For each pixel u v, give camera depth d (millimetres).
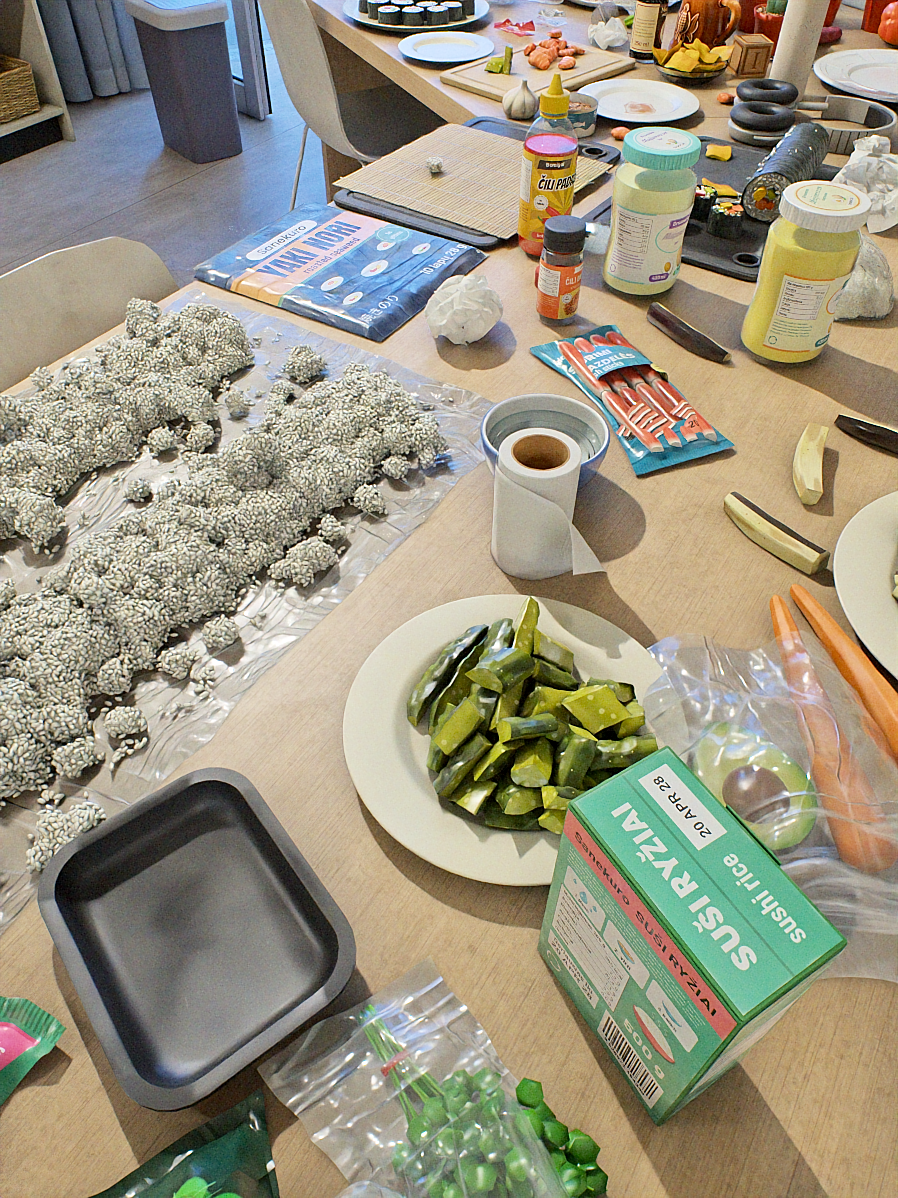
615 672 578
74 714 547
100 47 3414
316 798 529
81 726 547
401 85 1522
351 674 594
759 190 1030
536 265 997
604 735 536
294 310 918
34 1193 392
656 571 663
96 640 578
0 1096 417
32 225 2754
